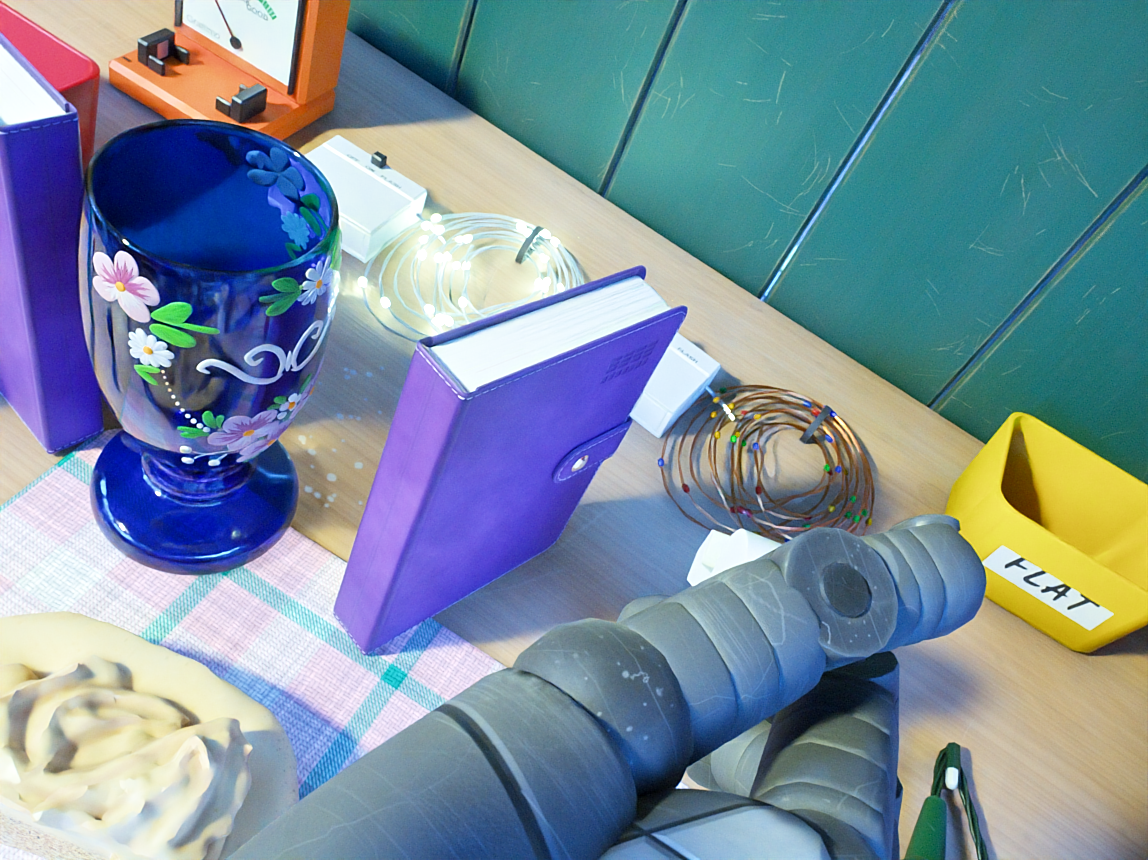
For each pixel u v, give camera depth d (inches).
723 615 4.42
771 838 3.73
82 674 11.38
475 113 24.79
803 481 19.93
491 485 12.66
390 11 24.31
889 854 4.19
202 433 11.86
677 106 21.96
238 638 13.88
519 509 14.12
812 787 4.24
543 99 23.59
